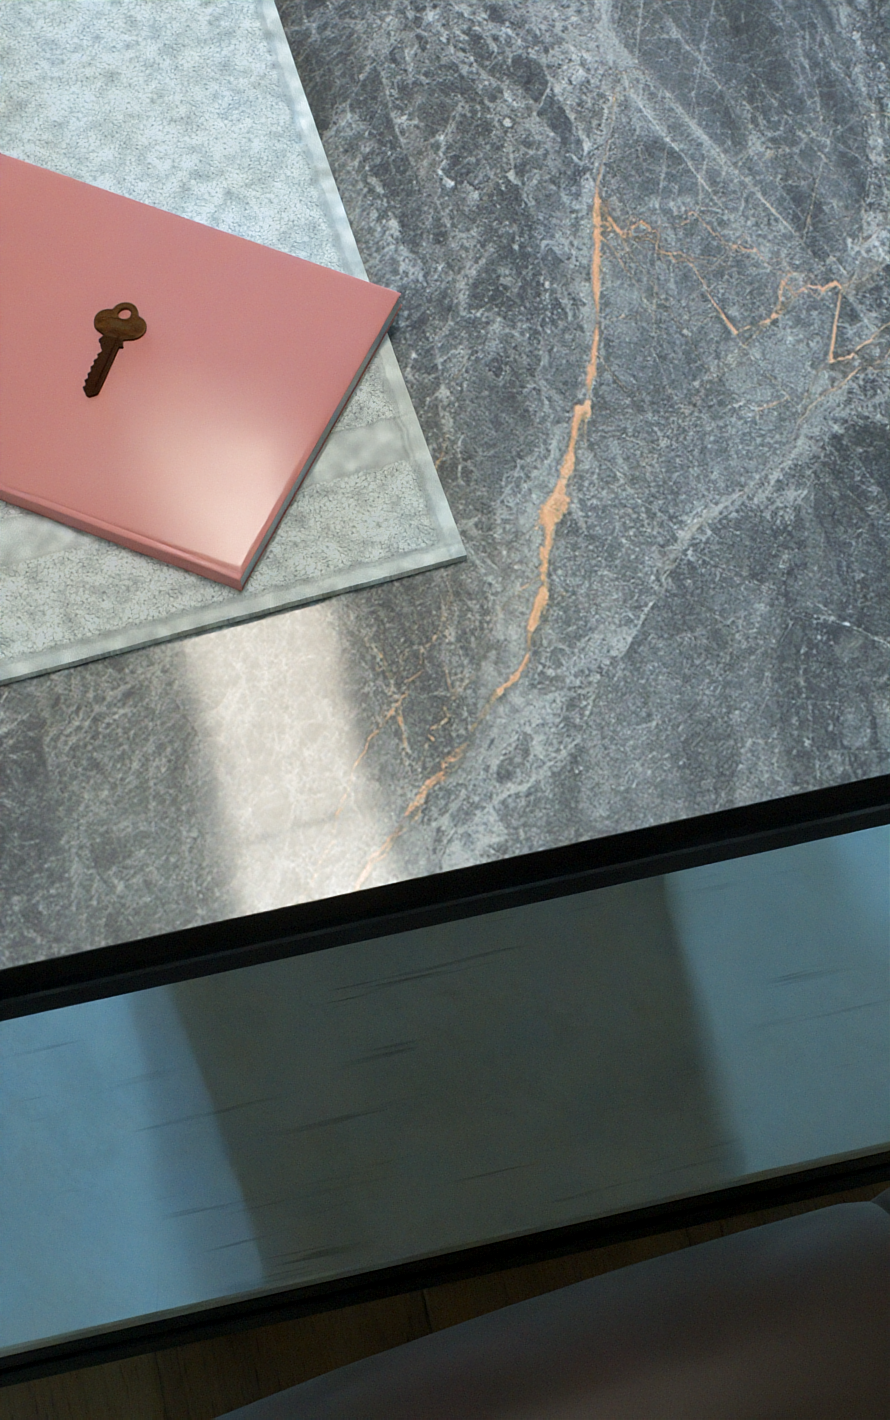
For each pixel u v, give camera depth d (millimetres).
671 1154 1714
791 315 1411
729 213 1441
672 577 1342
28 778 1300
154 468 1360
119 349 1393
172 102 1477
